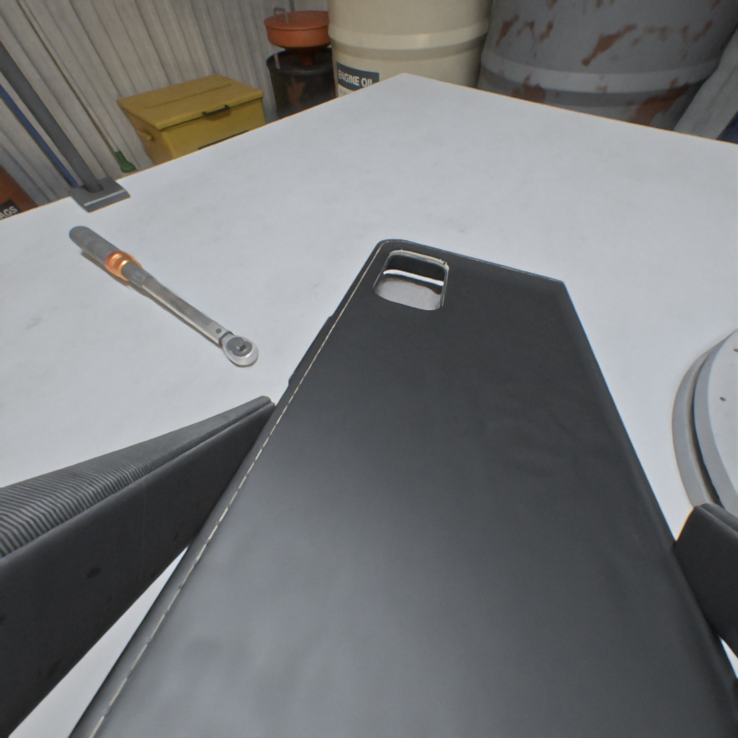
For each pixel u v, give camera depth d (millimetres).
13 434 278
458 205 459
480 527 62
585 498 69
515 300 129
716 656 53
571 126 595
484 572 56
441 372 91
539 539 62
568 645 51
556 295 138
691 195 452
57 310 363
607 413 90
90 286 384
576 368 102
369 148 572
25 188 1697
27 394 301
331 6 1133
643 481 75
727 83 1097
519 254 393
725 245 389
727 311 331
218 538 54
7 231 453
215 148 591
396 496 63
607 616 54
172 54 1787
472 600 53
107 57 1644
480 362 97
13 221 467
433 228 429
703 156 511
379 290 151
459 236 417
